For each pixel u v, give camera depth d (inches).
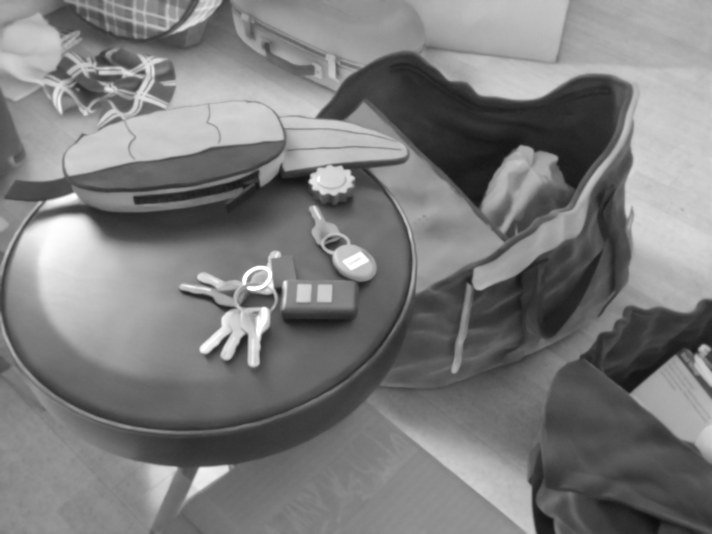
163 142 28.26
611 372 42.10
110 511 40.77
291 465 27.14
